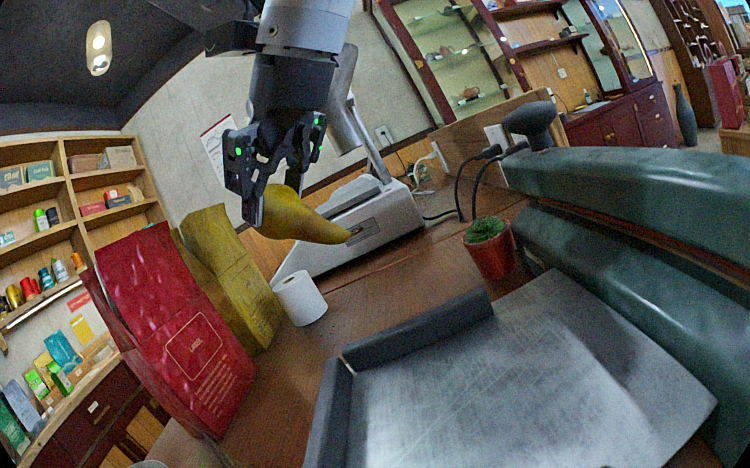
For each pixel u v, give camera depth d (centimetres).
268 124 22.3
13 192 47.7
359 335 31.1
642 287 9.6
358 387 17.2
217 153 179.7
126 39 109.2
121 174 151.3
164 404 19.5
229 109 173.5
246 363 30.2
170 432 22.2
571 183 15.8
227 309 34.7
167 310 23.0
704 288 5.7
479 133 54.0
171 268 26.0
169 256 26.5
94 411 50.7
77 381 62.1
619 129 136.4
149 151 178.1
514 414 10.0
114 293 17.4
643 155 9.8
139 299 20.0
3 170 40.7
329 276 56.8
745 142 25.2
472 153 64.6
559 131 29.3
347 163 182.9
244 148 20.7
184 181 184.2
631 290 10.2
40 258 71.8
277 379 28.5
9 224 49.1
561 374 10.5
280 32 17.9
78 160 105.4
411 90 172.3
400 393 15.1
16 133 53.0
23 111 56.9
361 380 17.8
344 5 18.4
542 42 142.9
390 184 64.2
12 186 49.2
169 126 174.4
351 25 161.5
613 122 135.6
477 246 27.3
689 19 108.8
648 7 133.3
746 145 25.0
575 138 139.5
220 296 34.3
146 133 174.6
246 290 39.4
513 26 156.1
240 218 190.6
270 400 24.9
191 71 165.2
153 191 179.4
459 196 67.1
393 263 47.9
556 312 14.6
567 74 162.8
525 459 7.4
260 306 41.0
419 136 177.7
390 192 53.2
